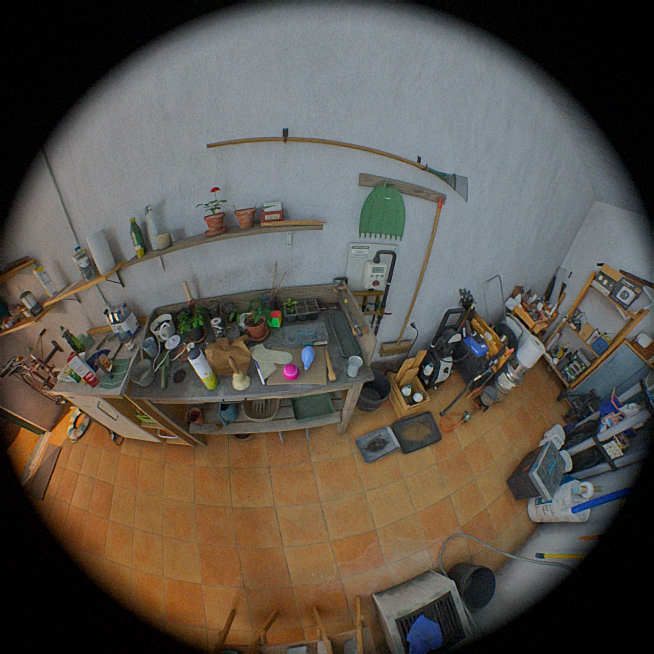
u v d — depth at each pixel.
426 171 0.739
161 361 0.756
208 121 0.392
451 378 1.851
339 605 0.405
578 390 1.199
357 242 1.015
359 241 1.013
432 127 0.540
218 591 0.374
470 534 0.671
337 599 0.441
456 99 0.382
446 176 0.757
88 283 0.480
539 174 0.622
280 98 0.400
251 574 0.530
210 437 1.281
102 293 0.706
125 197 0.457
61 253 0.392
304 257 1.017
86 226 0.416
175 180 0.532
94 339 0.769
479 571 0.390
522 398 1.563
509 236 1.094
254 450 1.270
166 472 0.945
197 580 0.390
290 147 0.595
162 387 0.669
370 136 0.594
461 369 1.754
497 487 0.906
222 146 0.505
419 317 1.541
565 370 1.455
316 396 1.346
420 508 0.936
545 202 0.812
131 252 0.661
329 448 1.341
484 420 1.439
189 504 0.818
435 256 1.158
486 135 0.512
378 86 0.386
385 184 0.755
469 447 1.259
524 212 0.917
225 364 0.816
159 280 0.844
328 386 0.799
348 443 1.376
